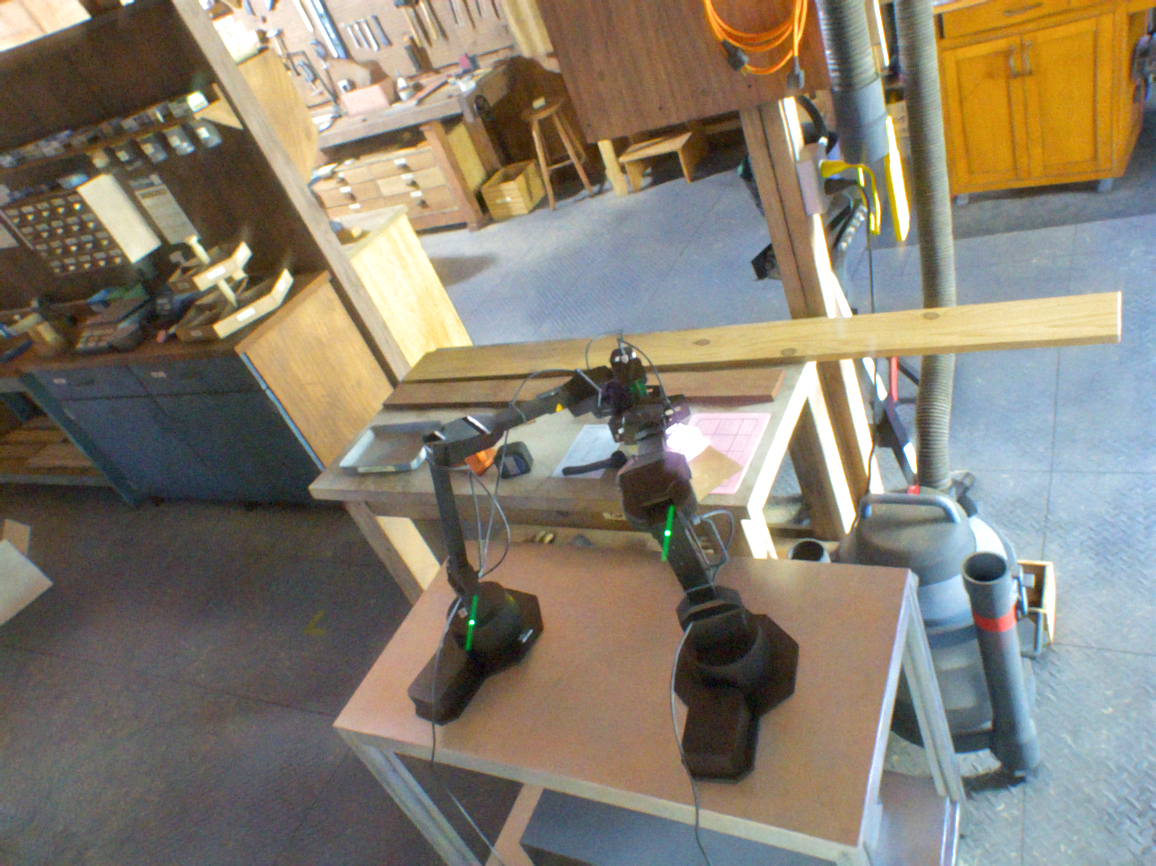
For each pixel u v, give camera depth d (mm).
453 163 5893
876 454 2836
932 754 1694
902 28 1751
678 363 2006
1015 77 3443
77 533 4515
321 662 3014
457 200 6040
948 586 1690
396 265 3859
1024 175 3664
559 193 6100
